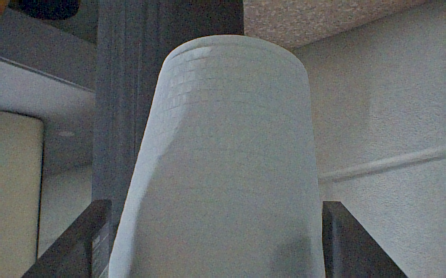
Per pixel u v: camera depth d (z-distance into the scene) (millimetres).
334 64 593
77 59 568
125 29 405
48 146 694
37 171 606
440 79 529
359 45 581
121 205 373
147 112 384
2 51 514
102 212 170
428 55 540
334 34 595
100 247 166
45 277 117
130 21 404
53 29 555
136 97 388
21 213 586
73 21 844
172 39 396
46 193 800
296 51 621
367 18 570
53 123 635
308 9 554
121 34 405
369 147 554
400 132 540
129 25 404
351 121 570
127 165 378
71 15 714
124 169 379
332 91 588
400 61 554
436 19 543
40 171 612
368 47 575
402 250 517
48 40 549
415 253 510
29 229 587
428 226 509
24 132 606
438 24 541
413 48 549
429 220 510
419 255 508
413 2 547
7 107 597
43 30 548
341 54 591
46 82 551
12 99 581
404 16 561
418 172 523
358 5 550
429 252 504
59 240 142
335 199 562
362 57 577
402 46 556
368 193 545
